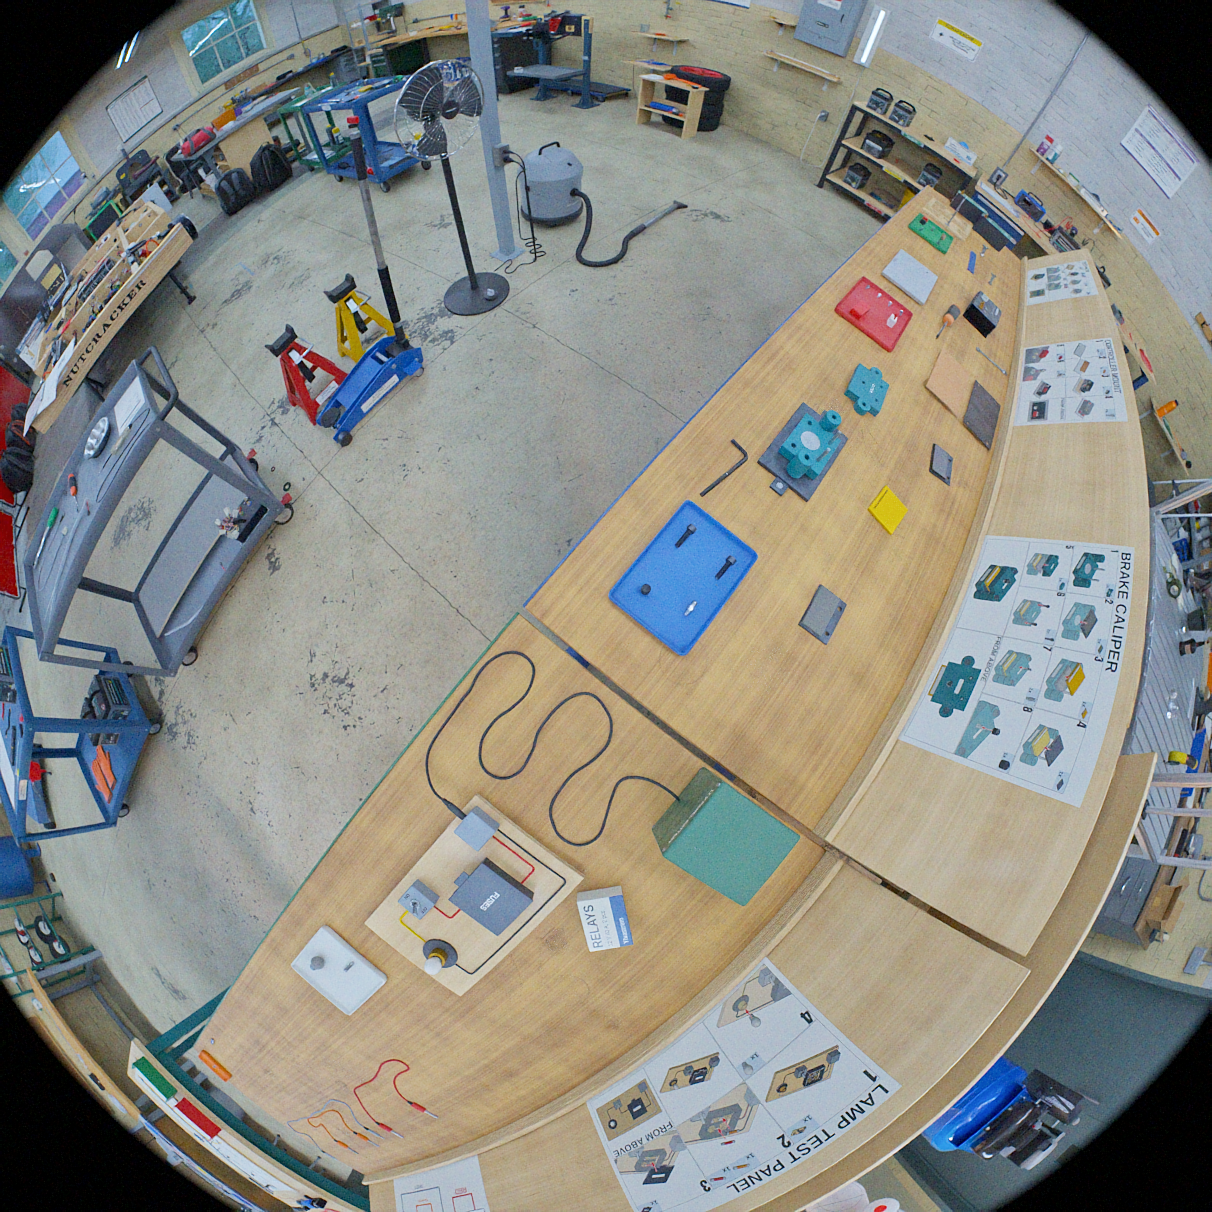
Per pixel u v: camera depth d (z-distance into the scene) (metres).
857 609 0.612
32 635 0.643
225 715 1.312
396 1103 0.362
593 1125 0.332
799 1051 0.306
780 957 0.451
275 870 1.196
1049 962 0.201
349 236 1.889
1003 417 0.725
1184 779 0.377
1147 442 1.767
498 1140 0.333
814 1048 0.298
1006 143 1.075
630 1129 0.304
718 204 2.065
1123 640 0.325
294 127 2.596
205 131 1.100
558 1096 0.407
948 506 0.666
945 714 0.508
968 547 0.635
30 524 1.336
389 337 1.555
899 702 0.572
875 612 0.613
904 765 0.509
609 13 1.609
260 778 1.277
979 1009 0.200
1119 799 0.261
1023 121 0.798
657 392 1.696
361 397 1.502
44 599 0.587
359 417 1.565
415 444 1.592
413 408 1.626
